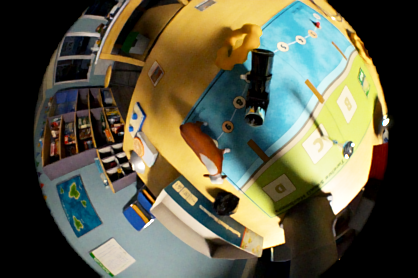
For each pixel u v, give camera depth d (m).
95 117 1.391
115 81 1.971
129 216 0.909
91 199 0.645
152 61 0.267
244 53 0.109
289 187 0.179
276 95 0.161
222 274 0.719
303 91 0.135
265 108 0.151
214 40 0.180
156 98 0.285
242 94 0.187
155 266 0.511
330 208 0.093
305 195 0.162
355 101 0.065
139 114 0.316
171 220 0.370
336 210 0.106
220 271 0.777
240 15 0.134
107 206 0.791
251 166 0.209
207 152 0.166
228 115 0.207
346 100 0.083
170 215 0.388
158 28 0.800
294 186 0.173
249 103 0.157
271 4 0.085
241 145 0.209
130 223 0.848
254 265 0.756
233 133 0.211
